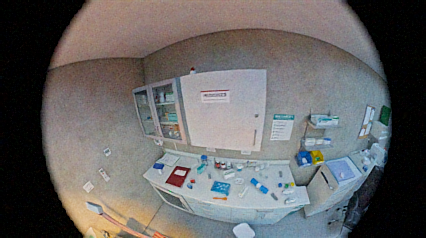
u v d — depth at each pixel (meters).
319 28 0.317
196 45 0.857
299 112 0.832
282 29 0.569
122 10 0.173
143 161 1.171
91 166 0.439
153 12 0.314
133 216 0.720
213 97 0.692
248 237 0.649
